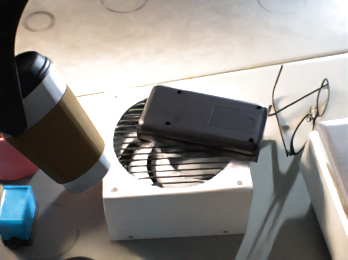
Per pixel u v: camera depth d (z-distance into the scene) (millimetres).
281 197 696
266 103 789
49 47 857
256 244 657
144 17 898
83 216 680
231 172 613
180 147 640
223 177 609
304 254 650
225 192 600
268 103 789
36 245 656
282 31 878
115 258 647
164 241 660
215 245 657
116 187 601
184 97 643
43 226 672
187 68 830
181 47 857
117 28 882
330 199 610
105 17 898
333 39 867
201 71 826
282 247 655
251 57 844
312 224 673
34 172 714
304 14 903
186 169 616
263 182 709
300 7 913
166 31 878
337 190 604
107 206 606
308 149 662
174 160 636
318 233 666
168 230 651
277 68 830
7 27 367
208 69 829
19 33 875
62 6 914
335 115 776
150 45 859
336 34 874
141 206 610
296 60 841
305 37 870
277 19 895
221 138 609
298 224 673
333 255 621
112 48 855
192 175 611
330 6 914
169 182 605
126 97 679
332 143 622
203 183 604
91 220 676
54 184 707
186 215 629
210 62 837
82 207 687
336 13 904
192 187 601
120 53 849
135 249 653
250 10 908
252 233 666
